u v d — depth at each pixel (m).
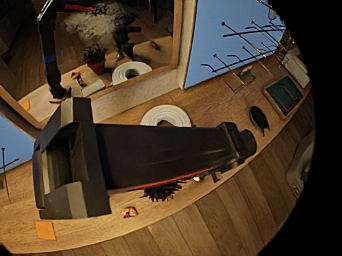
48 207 0.101
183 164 0.133
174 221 1.021
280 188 0.950
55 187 0.123
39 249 0.379
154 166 0.118
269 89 0.600
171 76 0.569
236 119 0.555
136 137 0.126
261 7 0.318
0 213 0.444
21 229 0.416
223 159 0.171
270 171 1.057
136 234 1.000
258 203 0.950
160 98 0.634
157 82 0.566
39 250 0.377
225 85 0.637
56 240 0.404
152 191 0.404
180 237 0.949
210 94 0.621
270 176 1.035
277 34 0.499
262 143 0.492
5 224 0.420
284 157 1.079
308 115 1.219
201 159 0.148
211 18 0.330
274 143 1.171
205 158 0.152
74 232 0.421
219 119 0.564
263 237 0.770
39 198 0.118
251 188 1.031
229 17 0.340
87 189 0.082
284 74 0.650
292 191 0.889
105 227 0.428
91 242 0.403
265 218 0.860
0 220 0.427
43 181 0.124
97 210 0.078
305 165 0.831
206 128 0.185
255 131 0.520
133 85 0.526
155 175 0.115
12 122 0.336
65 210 0.081
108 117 0.615
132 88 0.536
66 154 0.146
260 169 1.090
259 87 0.617
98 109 0.549
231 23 0.364
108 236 0.413
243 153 0.193
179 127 0.160
